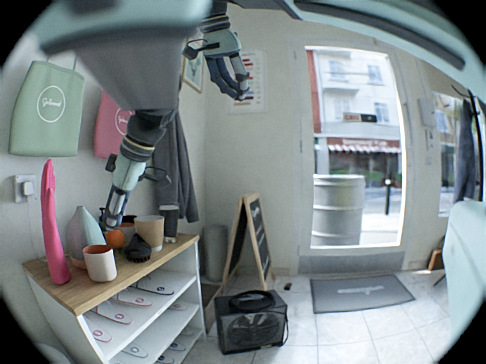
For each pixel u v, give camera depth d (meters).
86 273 0.430
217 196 1.838
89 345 0.280
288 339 0.914
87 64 0.097
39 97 0.369
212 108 1.814
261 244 1.444
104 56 0.094
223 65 0.421
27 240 0.389
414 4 0.073
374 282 1.401
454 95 1.346
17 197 0.345
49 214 0.322
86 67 0.101
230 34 0.331
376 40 1.441
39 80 0.347
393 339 0.694
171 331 0.668
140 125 0.315
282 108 1.688
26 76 0.293
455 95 1.341
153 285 0.741
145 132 0.317
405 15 0.090
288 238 1.725
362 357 0.644
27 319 0.267
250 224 1.264
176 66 0.131
